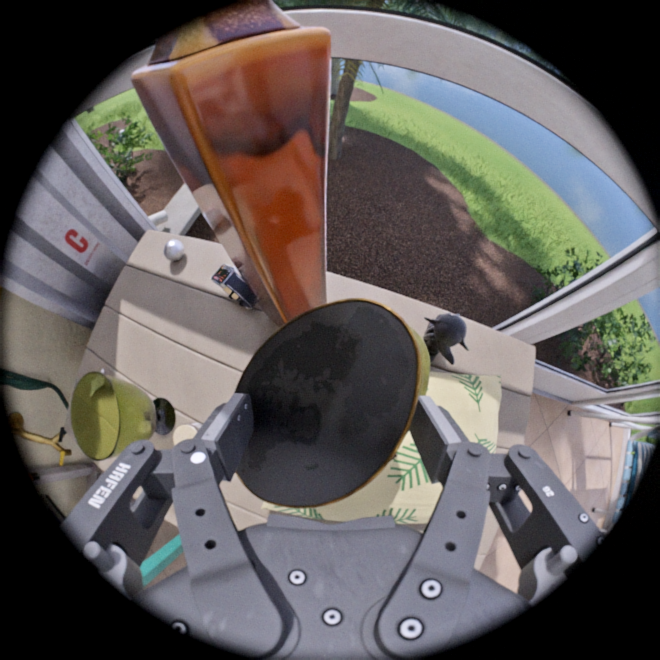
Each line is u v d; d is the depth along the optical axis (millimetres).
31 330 317
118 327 355
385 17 88
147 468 53
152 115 65
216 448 71
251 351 353
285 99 70
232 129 67
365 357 92
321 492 90
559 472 759
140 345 347
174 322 362
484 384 297
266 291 195
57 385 423
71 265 306
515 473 54
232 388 335
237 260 190
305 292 248
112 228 399
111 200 347
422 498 223
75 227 277
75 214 272
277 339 110
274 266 167
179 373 337
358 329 95
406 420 81
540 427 838
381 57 127
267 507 257
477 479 53
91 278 370
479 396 277
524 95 107
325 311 102
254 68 50
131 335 351
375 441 85
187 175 102
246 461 109
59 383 431
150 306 370
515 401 339
